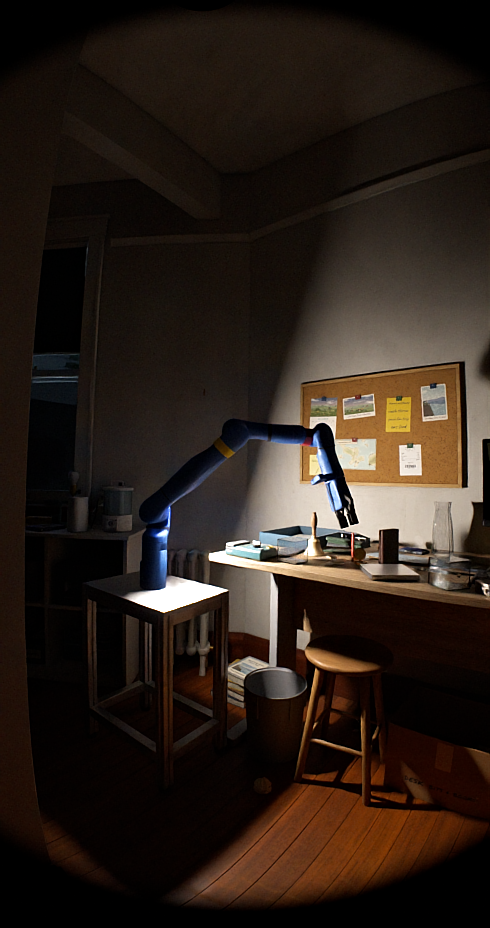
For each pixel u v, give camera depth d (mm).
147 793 1160
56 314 2340
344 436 1863
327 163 1995
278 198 2180
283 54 1504
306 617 1751
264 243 2225
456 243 1599
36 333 2343
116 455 2261
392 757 1189
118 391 2281
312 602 1737
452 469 1572
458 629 1374
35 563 1882
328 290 1966
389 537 1305
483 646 1317
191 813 1084
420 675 1601
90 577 1845
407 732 1163
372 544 1714
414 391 1679
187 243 2306
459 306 1590
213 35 1406
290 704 1329
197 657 2155
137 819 1044
